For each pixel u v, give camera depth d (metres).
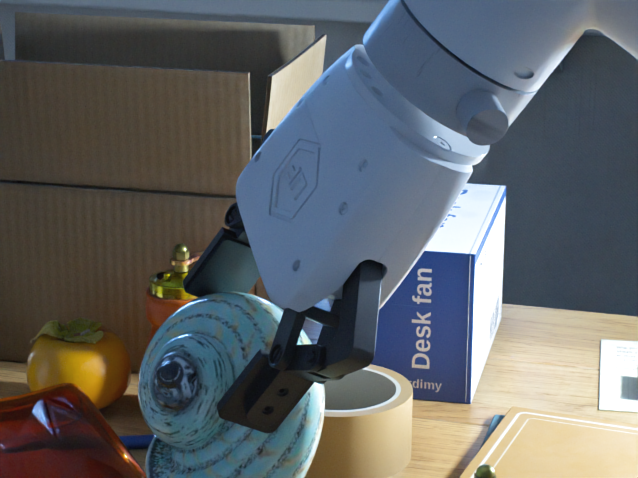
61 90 1.274
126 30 1.459
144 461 1.177
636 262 2.174
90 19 1.465
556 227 2.191
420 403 1.276
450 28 0.727
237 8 2.087
